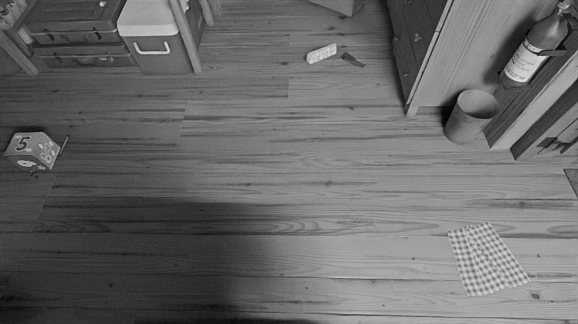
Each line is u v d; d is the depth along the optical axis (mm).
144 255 1482
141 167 1735
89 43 2041
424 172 1646
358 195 1594
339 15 2357
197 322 1326
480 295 1332
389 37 2204
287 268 1424
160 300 1377
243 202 1601
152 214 1588
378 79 2001
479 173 1630
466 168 1647
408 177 1635
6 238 1555
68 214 1608
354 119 1844
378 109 1875
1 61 2058
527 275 1365
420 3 1543
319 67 2079
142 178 1699
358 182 1632
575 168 1621
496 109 1560
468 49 1436
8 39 1940
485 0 1242
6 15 2120
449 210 1533
